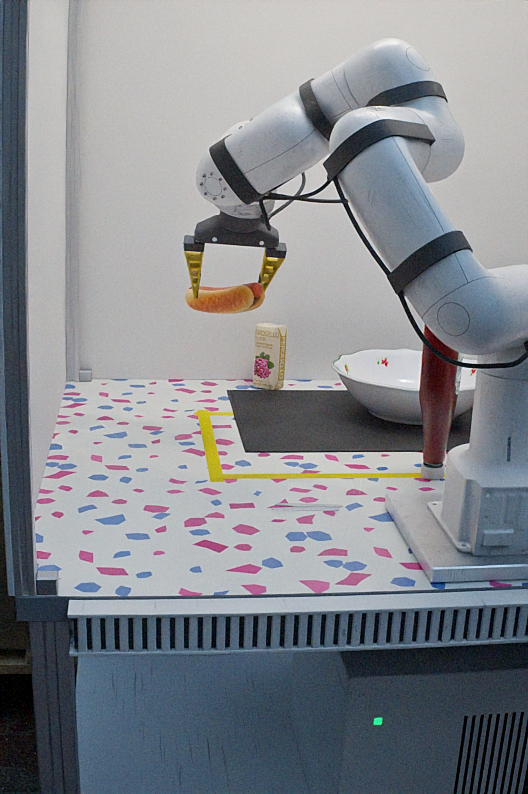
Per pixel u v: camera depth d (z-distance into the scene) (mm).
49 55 1221
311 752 1390
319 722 1330
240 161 1141
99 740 1504
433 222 941
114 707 1595
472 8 1593
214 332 1689
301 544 1081
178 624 931
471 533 1032
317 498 1211
